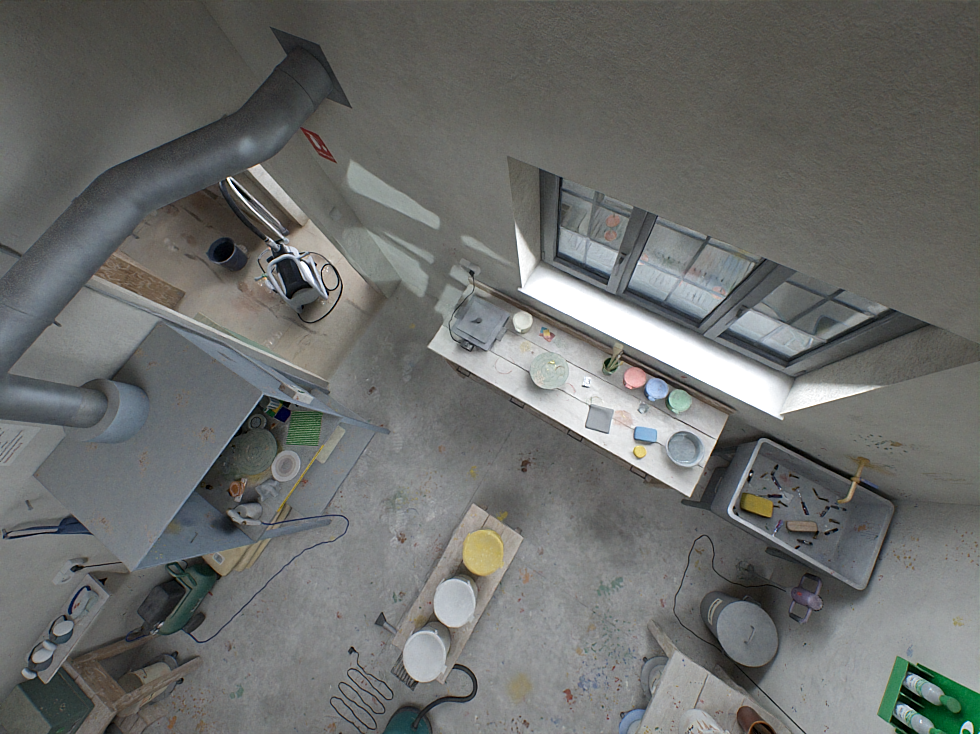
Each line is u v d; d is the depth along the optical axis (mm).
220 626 3226
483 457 3358
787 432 2218
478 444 3395
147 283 3874
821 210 987
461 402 3519
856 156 841
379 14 1199
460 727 2833
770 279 1564
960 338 1226
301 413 2684
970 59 634
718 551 2951
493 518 2797
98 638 2801
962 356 1184
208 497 2597
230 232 4401
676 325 2281
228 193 3269
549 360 2509
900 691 1649
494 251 2222
